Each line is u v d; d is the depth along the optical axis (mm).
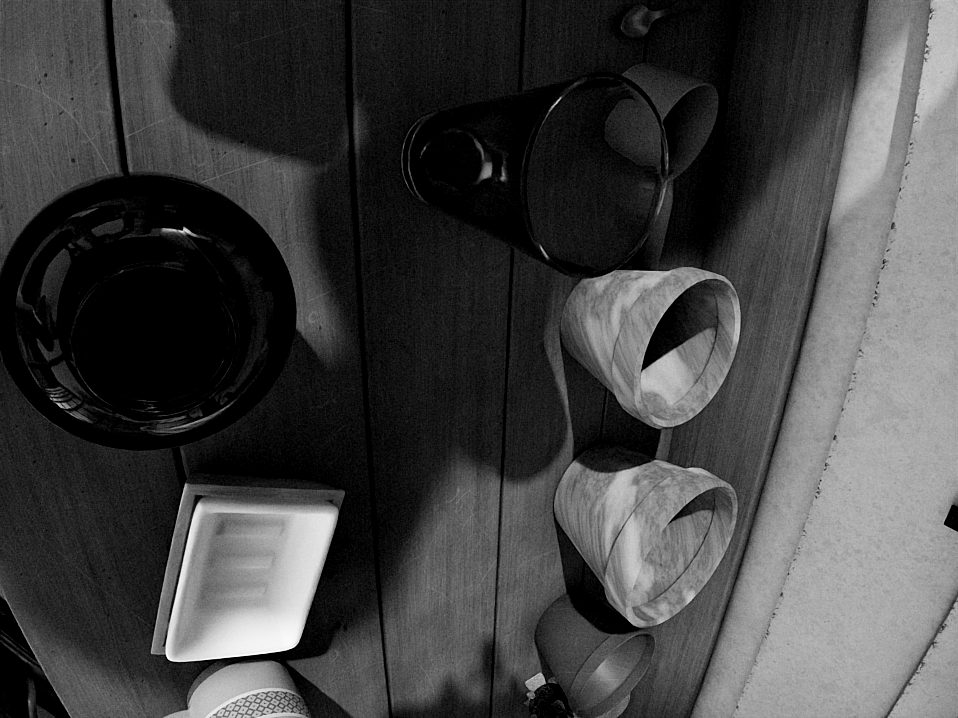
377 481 406
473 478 463
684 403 440
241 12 259
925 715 443
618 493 469
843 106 413
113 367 199
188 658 305
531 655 611
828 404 506
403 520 433
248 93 275
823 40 411
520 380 457
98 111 238
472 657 548
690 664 663
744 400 541
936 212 392
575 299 444
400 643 479
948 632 422
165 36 244
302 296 328
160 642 305
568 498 511
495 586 530
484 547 501
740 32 469
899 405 443
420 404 405
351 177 323
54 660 302
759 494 558
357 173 324
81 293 186
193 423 232
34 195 234
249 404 257
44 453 270
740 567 619
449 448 436
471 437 446
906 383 435
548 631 575
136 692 343
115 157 249
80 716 322
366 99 311
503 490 491
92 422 209
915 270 413
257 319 230
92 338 191
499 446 468
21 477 266
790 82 442
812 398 517
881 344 446
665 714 717
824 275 485
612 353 392
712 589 615
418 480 429
